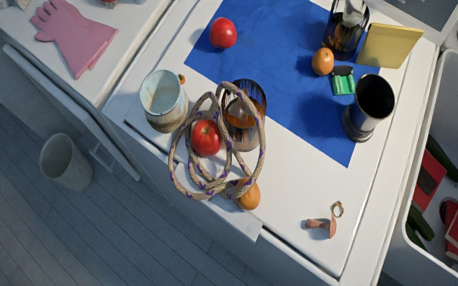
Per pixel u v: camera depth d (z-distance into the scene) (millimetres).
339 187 568
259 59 679
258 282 1373
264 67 670
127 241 1479
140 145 669
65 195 1585
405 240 587
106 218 1527
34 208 1570
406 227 821
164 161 629
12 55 927
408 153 593
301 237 542
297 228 548
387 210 557
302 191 571
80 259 1460
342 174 576
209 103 650
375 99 566
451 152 951
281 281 996
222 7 739
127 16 774
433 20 648
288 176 583
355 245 541
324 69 618
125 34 753
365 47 605
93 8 797
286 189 575
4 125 1775
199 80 671
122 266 1438
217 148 571
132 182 1585
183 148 619
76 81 716
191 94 661
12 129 1760
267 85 654
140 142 648
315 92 640
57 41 748
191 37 714
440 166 912
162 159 631
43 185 1614
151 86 597
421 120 616
